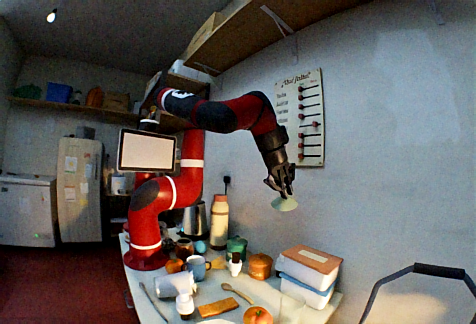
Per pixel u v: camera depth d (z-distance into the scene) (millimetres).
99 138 2189
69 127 1876
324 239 546
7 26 650
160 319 326
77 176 1553
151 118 1136
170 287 412
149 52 1985
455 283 180
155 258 599
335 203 535
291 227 661
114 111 2083
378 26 409
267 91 827
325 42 584
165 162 704
